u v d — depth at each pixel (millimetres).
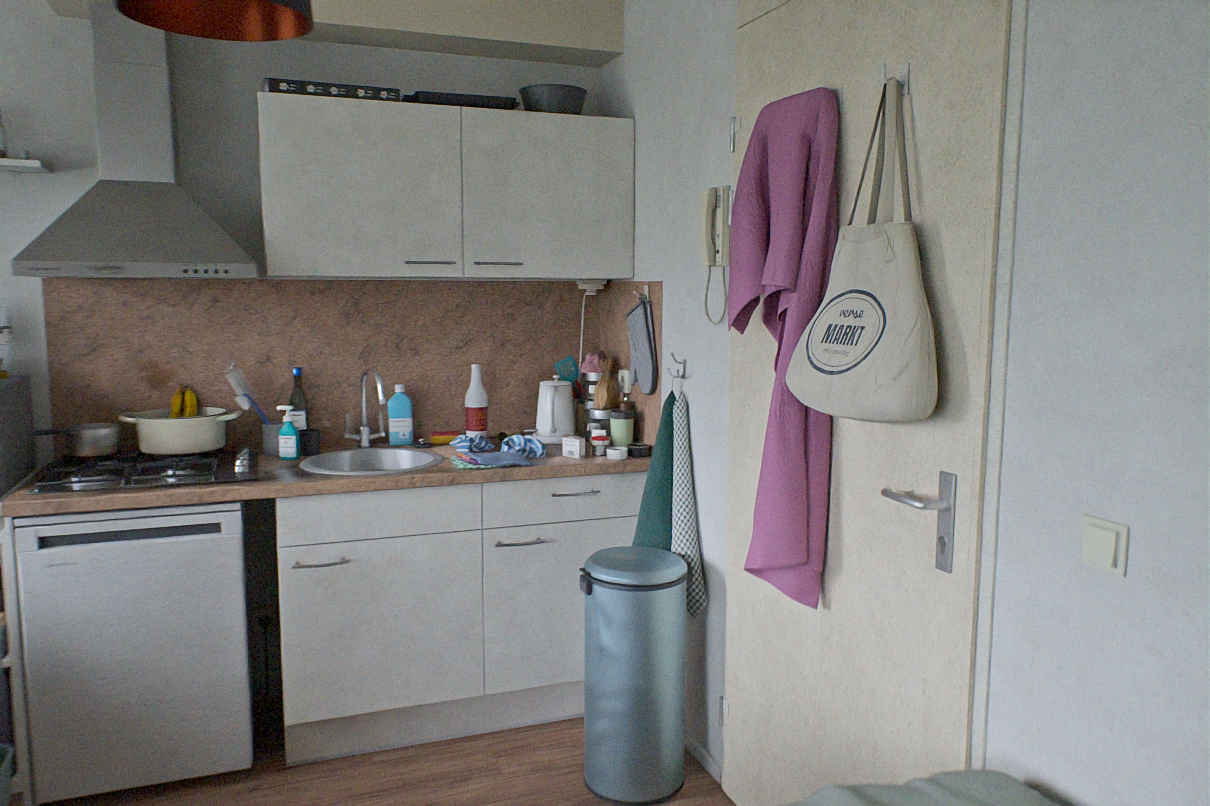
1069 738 1527
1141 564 1387
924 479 1806
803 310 2011
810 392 1875
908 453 1848
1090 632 1478
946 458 1745
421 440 3241
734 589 2569
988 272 1626
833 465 2095
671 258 2922
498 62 3309
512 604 2956
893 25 1841
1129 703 1417
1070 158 1478
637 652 2556
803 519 2059
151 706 2612
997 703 1675
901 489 1873
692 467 2838
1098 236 1435
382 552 2791
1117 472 1419
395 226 2916
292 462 2967
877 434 1939
